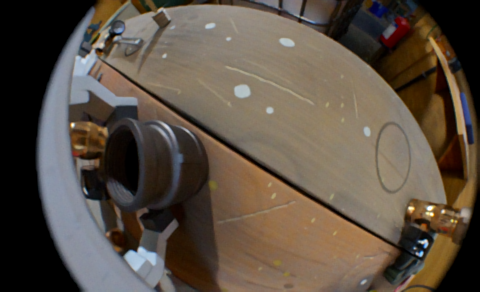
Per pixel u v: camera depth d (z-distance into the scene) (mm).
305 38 88
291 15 481
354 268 78
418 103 293
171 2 833
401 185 80
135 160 63
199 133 87
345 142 84
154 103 90
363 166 82
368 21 1009
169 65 91
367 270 76
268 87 87
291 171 84
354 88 85
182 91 89
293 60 87
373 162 82
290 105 86
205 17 93
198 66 90
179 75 90
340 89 85
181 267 83
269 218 83
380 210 80
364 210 81
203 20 93
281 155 85
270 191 84
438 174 74
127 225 87
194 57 90
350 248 79
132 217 87
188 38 92
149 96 91
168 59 92
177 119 88
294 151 85
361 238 79
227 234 84
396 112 82
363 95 84
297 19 512
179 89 89
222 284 82
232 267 82
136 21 106
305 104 86
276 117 86
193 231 84
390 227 78
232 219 83
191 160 62
